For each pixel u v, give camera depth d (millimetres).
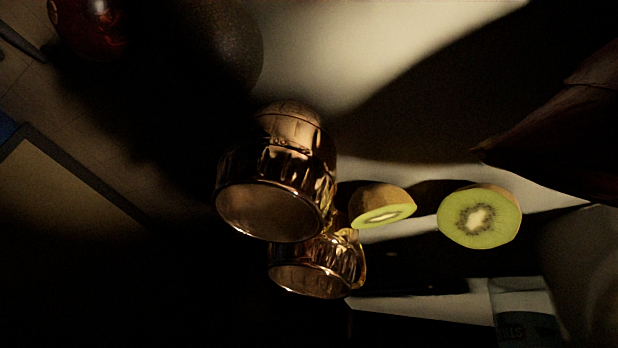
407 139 247
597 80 126
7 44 1407
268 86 249
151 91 1348
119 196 2351
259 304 2424
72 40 190
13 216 1792
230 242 2415
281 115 222
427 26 180
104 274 2167
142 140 1675
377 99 227
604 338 202
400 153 260
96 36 186
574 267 233
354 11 186
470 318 468
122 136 1707
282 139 204
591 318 212
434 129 232
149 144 1684
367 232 372
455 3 167
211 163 1638
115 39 192
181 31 171
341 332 1980
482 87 197
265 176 195
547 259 258
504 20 166
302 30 205
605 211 230
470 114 214
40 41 1323
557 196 244
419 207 306
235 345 2699
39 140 1964
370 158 276
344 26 195
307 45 212
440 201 290
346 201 337
